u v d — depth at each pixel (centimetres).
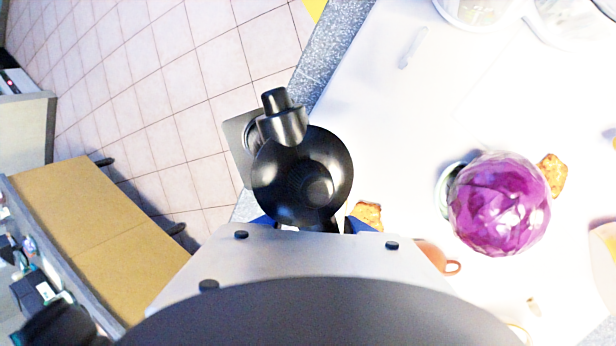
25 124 228.5
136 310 134.6
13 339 111.1
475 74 42.9
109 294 133.9
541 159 41.5
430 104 46.9
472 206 36.0
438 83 45.6
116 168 226.2
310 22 138.3
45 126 249.5
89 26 204.0
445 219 45.0
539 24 33.6
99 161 212.5
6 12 267.1
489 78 42.1
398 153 51.0
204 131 179.4
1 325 290.0
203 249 11.3
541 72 38.5
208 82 169.7
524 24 37.7
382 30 46.9
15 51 274.1
